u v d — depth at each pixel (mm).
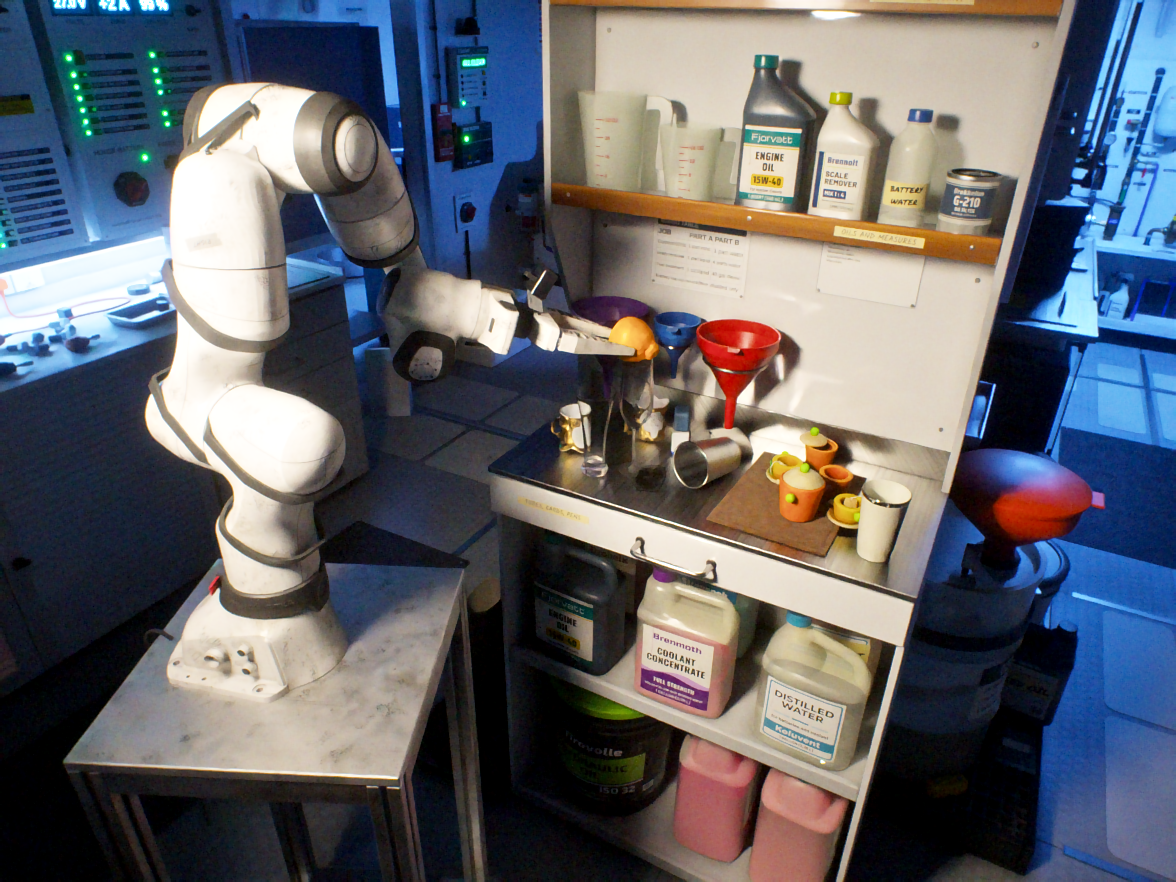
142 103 2447
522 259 4766
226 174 781
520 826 1881
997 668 1740
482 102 4004
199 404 873
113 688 2226
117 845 993
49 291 2458
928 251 1155
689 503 1371
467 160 4011
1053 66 997
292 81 3294
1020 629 1695
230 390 888
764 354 1385
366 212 974
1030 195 1626
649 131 1442
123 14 2332
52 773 1976
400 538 2886
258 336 841
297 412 855
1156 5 4365
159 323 2341
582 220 1532
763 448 1550
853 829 1438
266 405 858
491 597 2128
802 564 1231
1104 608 2622
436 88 3769
